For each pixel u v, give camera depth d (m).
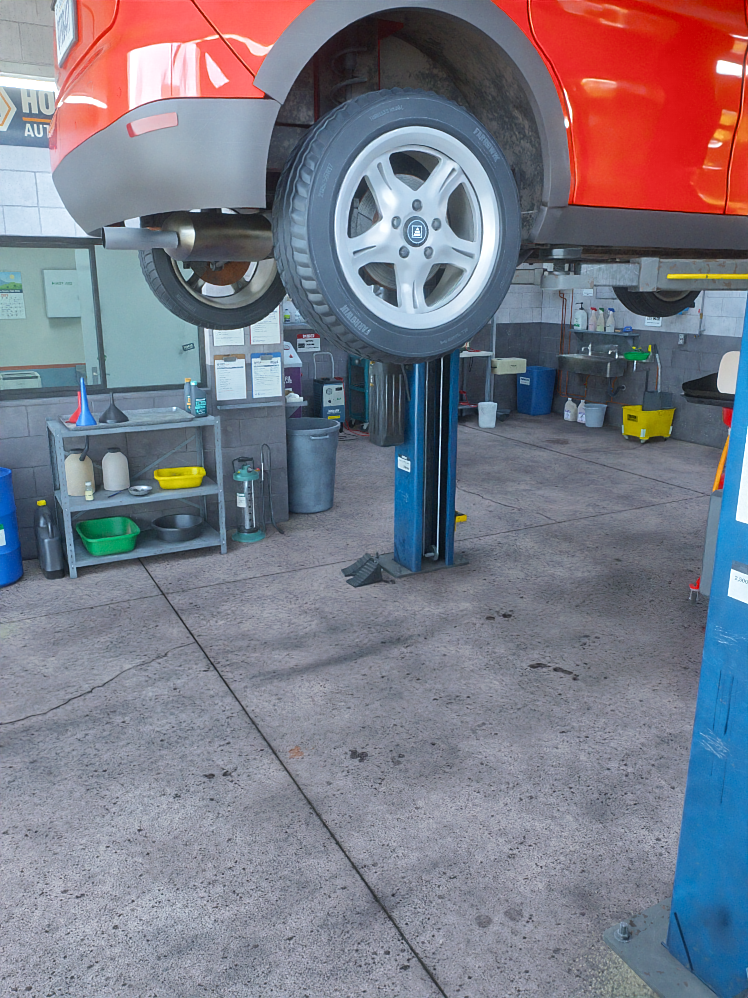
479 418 9.824
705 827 1.985
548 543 5.524
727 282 2.166
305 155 1.758
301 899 2.350
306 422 6.476
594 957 2.151
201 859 2.512
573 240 2.176
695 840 2.021
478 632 4.131
